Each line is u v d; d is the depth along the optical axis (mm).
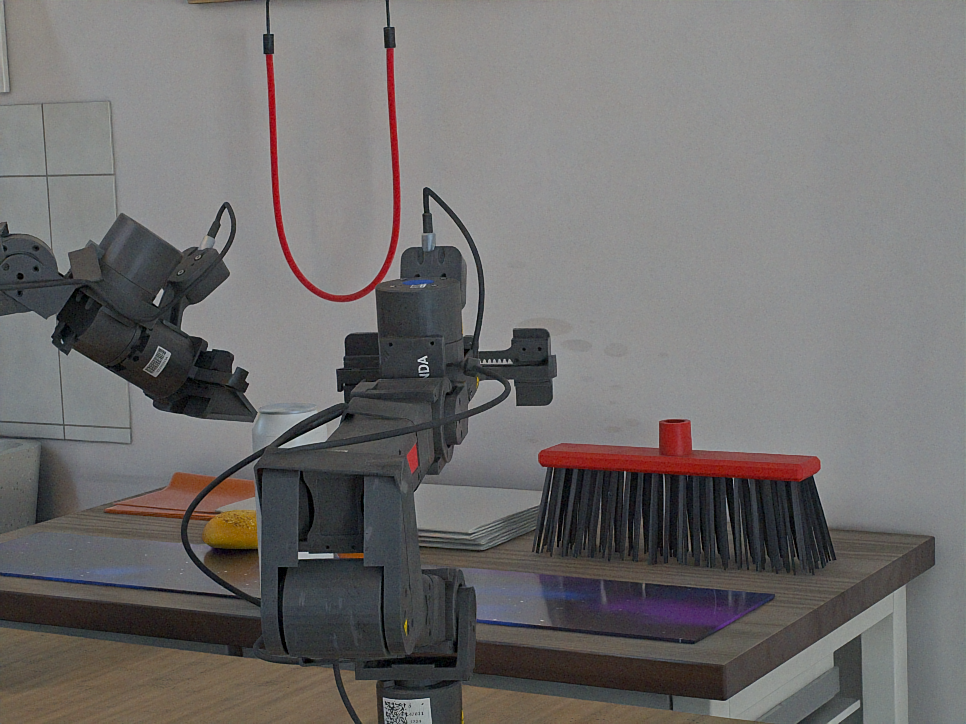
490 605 1937
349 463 1338
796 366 2221
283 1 2468
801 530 2008
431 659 1610
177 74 2553
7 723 1740
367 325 2469
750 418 2254
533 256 2353
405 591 1339
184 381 1867
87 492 2703
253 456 1491
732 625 1847
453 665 1579
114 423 2662
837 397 2204
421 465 1484
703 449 2284
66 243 2662
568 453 2120
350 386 1753
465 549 2184
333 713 1728
